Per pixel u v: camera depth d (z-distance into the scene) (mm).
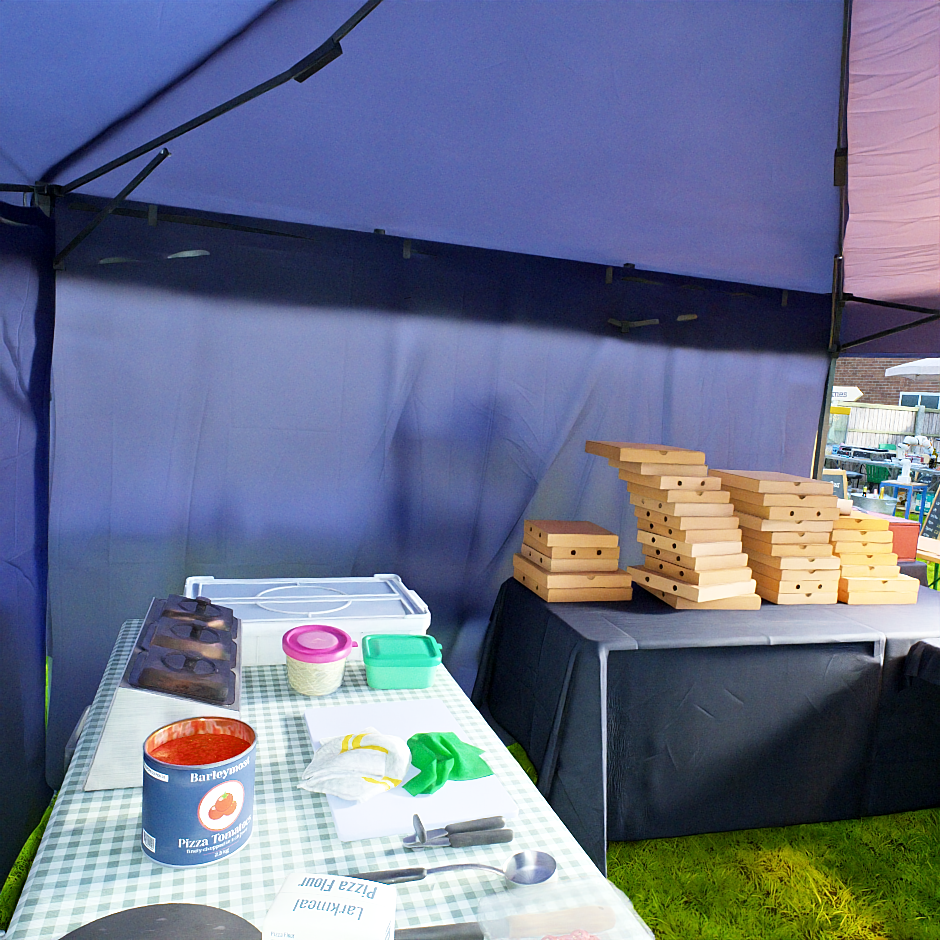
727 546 2636
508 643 2694
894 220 2532
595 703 2094
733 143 2276
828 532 2834
